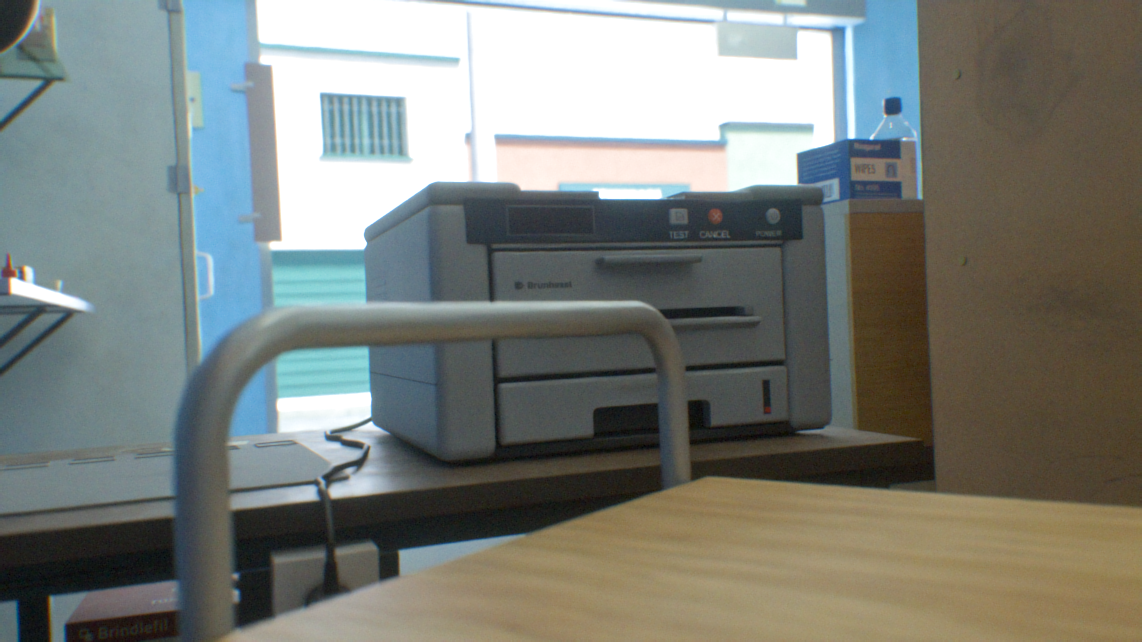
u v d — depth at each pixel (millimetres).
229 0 4046
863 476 944
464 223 862
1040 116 998
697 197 947
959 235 1106
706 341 948
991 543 506
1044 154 995
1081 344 963
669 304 934
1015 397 1041
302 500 739
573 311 620
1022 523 550
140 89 2884
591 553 513
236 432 4028
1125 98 909
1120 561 463
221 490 411
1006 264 1045
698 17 4891
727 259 957
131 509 737
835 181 1349
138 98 2882
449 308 530
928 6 1142
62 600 2794
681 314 1028
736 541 528
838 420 1326
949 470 1136
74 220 2818
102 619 1029
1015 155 1029
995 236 1058
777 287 977
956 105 1105
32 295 1749
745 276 964
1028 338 1022
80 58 2830
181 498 406
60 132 2809
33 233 2781
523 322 577
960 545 504
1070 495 982
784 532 546
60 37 2813
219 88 4026
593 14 4805
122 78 2868
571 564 492
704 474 855
